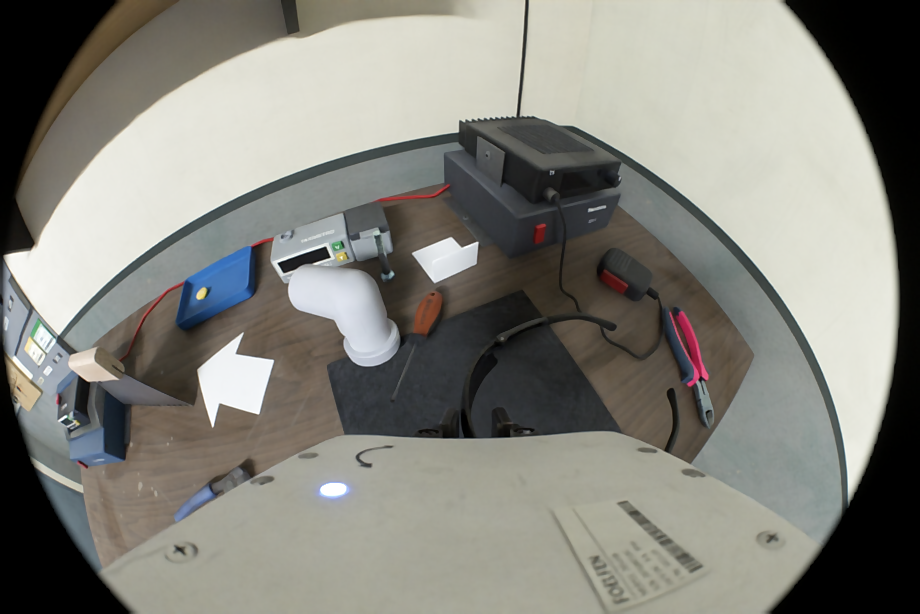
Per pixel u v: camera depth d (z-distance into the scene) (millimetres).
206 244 354
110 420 151
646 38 233
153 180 220
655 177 385
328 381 267
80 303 193
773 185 171
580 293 337
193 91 177
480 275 356
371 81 307
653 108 315
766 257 222
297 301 239
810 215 119
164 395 196
